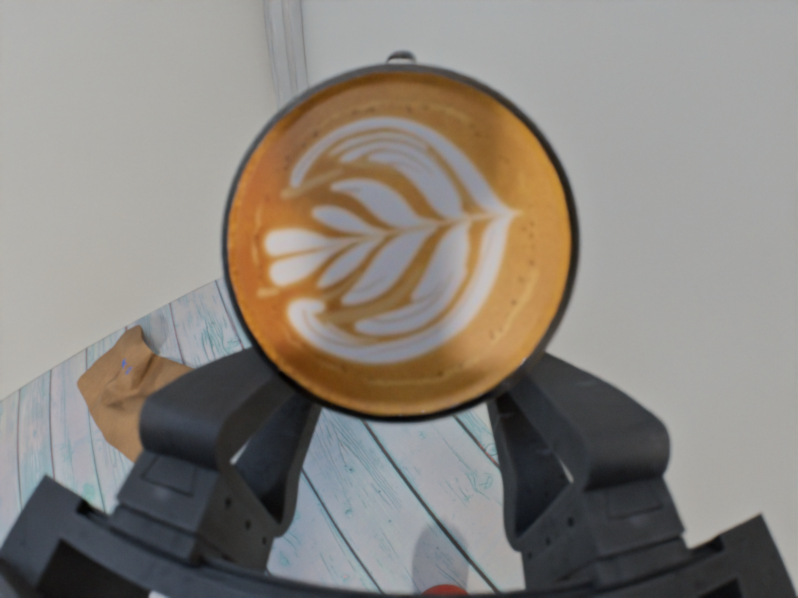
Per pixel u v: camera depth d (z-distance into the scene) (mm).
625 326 176
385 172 62
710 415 136
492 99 57
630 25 97
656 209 132
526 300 61
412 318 64
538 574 52
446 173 61
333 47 302
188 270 505
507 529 74
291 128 63
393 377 66
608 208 156
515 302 61
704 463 145
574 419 52
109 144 302
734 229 100
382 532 313
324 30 299
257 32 333
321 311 66
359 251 64
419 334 64
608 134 136
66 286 356
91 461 313
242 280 68
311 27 317
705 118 92
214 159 419
